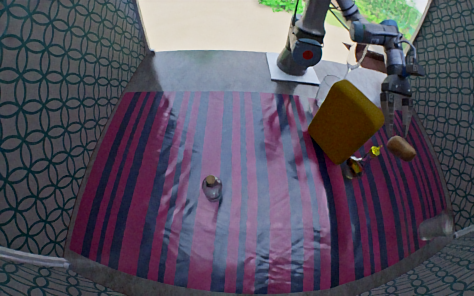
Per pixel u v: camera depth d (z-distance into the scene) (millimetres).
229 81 606
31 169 229
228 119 508
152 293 257
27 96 214
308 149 445
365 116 285
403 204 332
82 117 394
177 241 326
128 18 534
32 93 227
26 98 213
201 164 428
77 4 286
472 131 220
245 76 623
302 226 336
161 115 519
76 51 334
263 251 313
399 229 295
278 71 629
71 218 331
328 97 359
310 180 393
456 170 290
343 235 315
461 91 264
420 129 488
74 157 367
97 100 452
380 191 366
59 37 267
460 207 230
